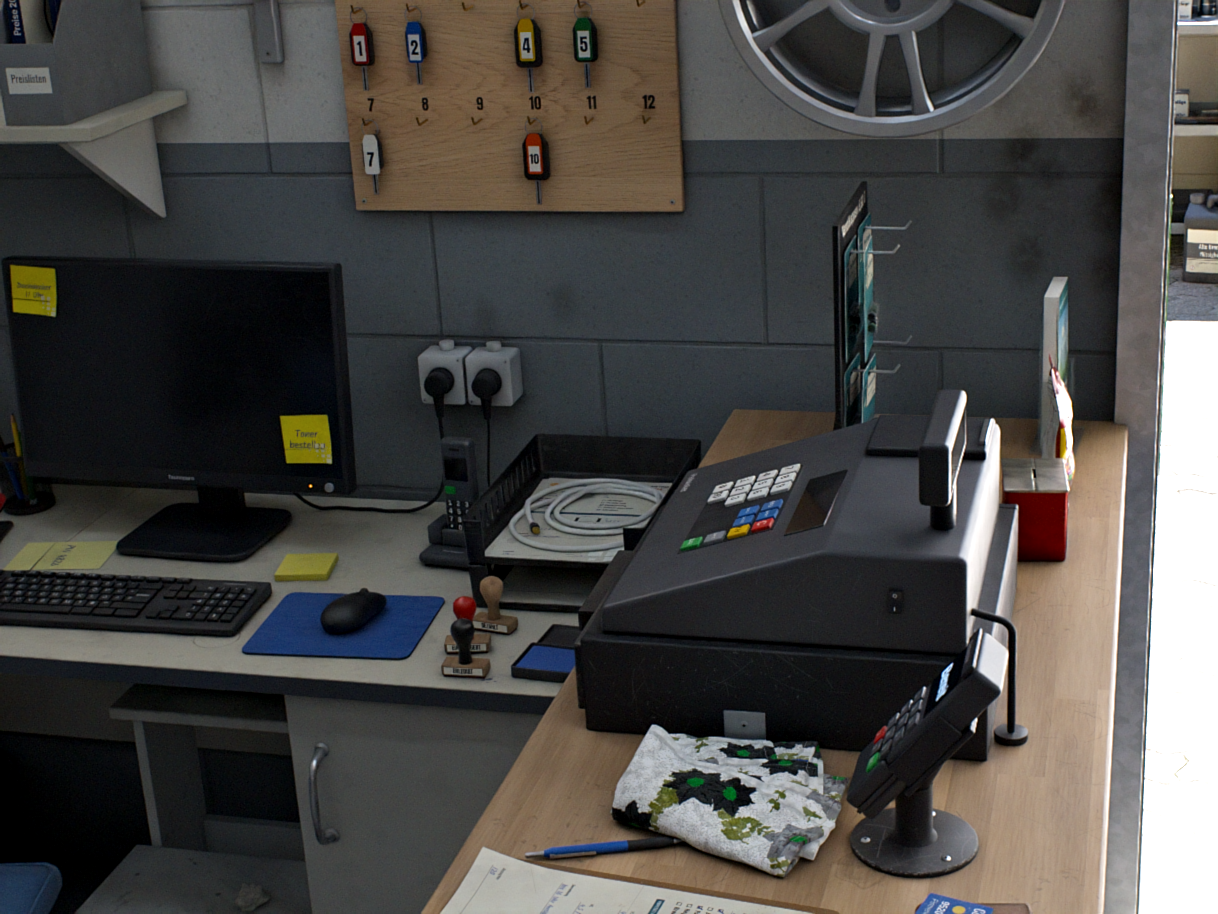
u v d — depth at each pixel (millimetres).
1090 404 2684
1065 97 2549
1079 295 2635
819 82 2478
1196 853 3275
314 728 2489
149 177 2907
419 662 2459
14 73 2637
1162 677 3883
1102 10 2498
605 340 2843
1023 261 2639
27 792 3441
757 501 1976
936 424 1743
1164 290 2604
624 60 2673
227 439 2789
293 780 3275
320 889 2579
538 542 2626
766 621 1805
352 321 2942
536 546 2603
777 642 1810
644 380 2849
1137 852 2833
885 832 1665
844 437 2077
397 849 2522
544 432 2922
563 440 2861
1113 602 2089
